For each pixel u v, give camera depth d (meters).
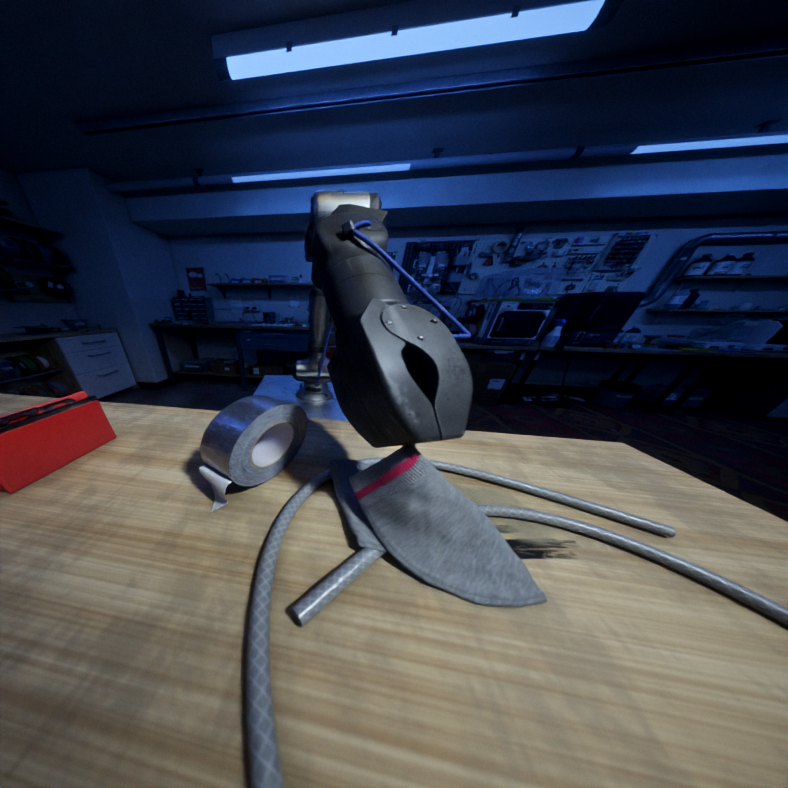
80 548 0.165
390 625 0.126
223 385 2.816
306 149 1.501
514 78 0.997
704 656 0.116
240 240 2.443
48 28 0.861
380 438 0.166
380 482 0.168
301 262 2.455
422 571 0.147
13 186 1.806
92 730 0.094
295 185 1.794
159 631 0.123
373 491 0.172
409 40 0.817
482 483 0.231
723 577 0.143
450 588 0.140
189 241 2.525
